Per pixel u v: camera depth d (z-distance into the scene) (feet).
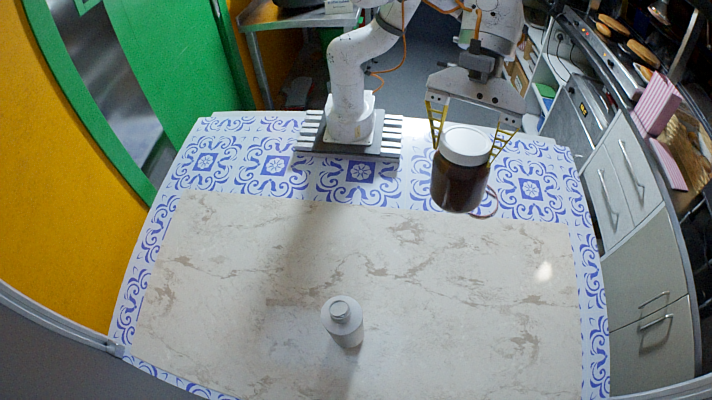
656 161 2.202
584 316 1.936
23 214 1.143
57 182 1.495
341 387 1.787
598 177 3.369
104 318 1.997
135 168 2.448
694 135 2.262
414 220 2.454
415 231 2.401
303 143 2.744
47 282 1.357
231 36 3.859
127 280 2.152
